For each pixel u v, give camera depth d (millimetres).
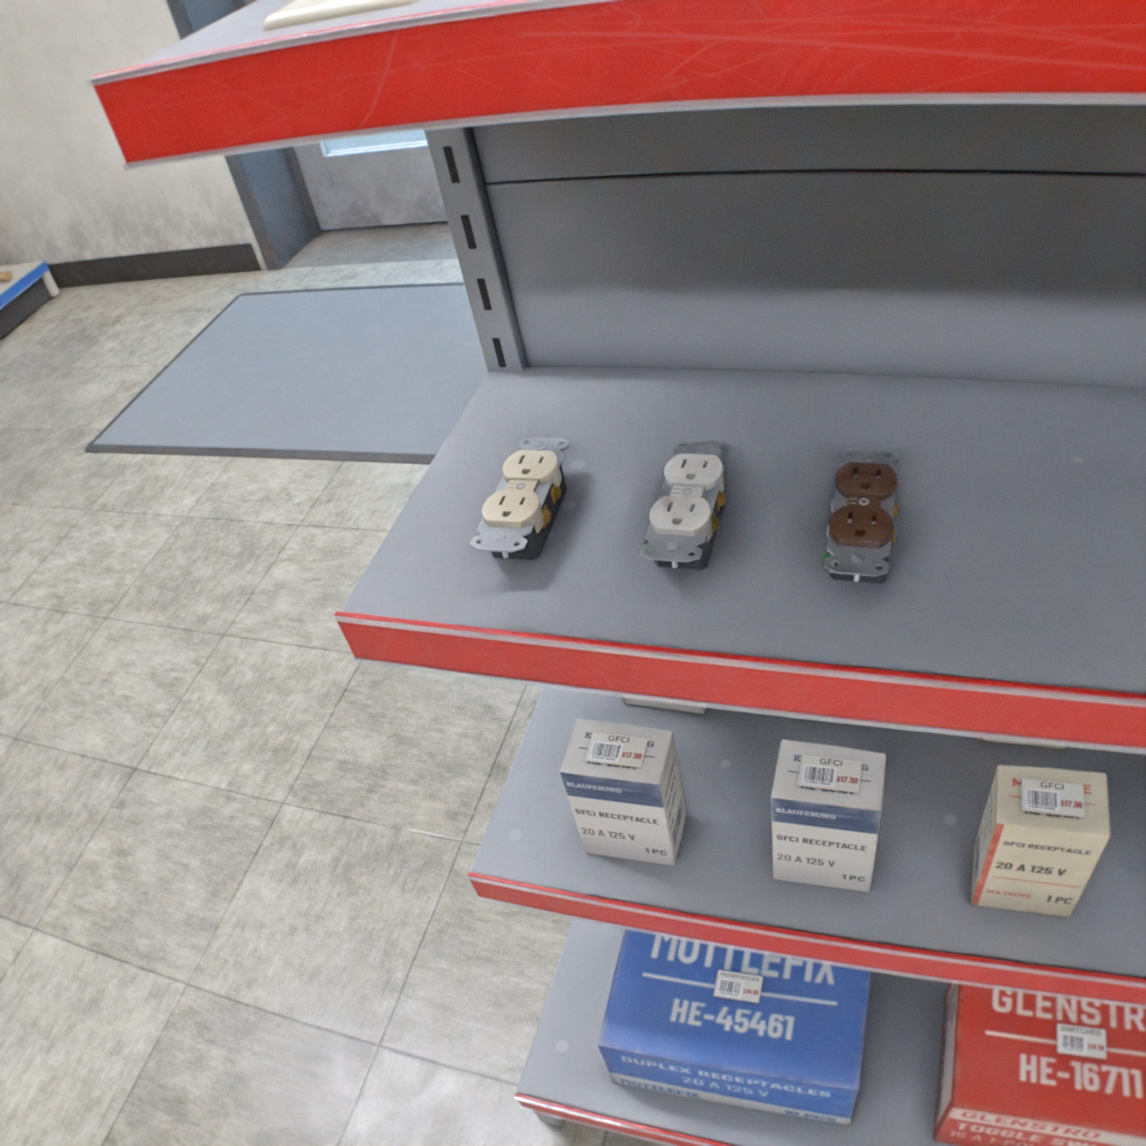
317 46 313
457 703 1509
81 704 1650
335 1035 1139
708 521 523
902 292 601
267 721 1547
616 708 875
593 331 694
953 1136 796
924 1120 836
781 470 589
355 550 1830
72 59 2562
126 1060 1147
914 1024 905
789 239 599
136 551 1960
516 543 559
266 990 1197
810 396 640
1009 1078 748
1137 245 528
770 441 612
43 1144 1076
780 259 611
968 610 482
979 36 253
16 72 2642
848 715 487
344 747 1481
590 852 767
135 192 2856
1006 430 581
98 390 2557
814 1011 824
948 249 570
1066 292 564
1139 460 541
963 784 752
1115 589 474
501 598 549
